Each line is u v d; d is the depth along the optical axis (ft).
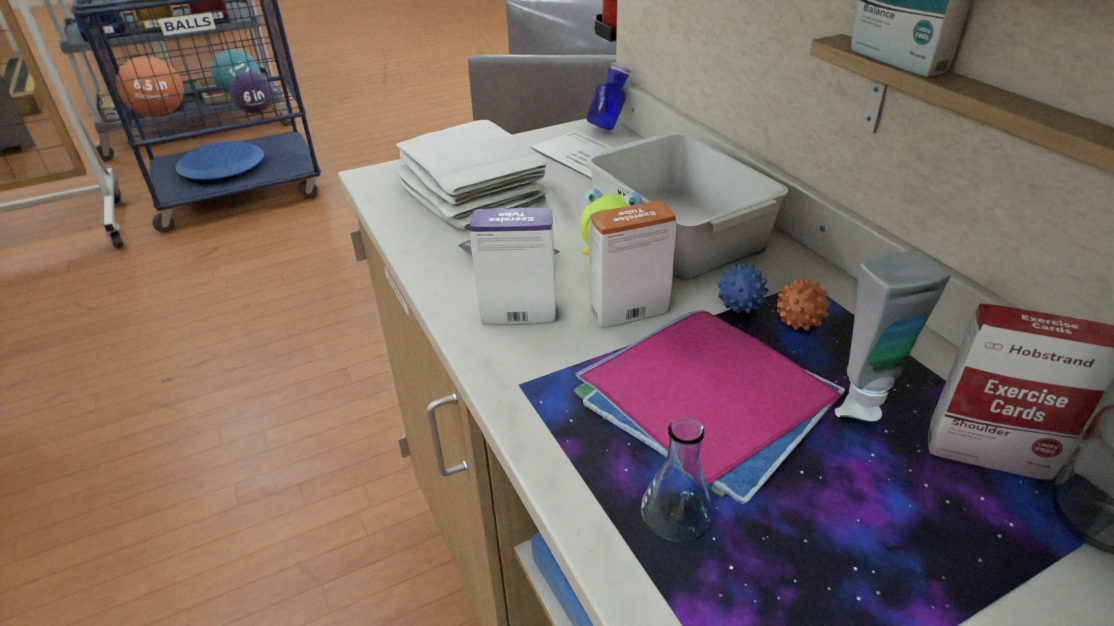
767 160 3.419
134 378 6.857
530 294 2.740
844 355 2.646
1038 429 2.075
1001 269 2.497
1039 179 2.288
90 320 7.602
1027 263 2.406
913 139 2.662
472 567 4.060
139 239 8.922
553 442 2.330
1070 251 2.267
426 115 12.018
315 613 4.908
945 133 2.538
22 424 6.389
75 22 10.835
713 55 3.550
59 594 5.051
